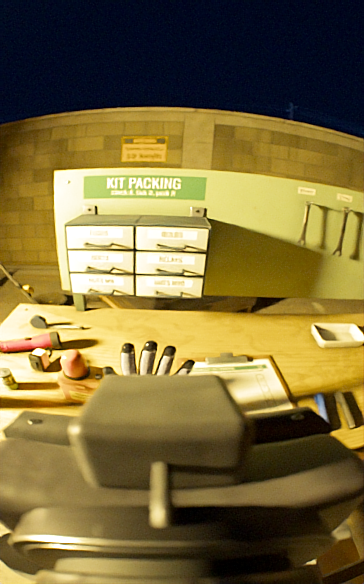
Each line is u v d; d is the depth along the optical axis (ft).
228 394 0.196
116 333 2.654
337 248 2.471
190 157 9.085
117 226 2.029
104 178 2.234
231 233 2.512
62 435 0.220
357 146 8.468
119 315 2.971
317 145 8.632
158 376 0.243
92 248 2.118
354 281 2.771
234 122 8.323
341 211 2.375
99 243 2.088
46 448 0.187
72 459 0.175
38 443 0.195
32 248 10.785
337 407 1.754
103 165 9.170
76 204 2.349
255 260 2.649
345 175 9.206
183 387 0.213
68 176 2.209
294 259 2.642
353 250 2.583
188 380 0.231
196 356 2.388
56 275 9.987
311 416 0.251
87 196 2.314
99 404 0.175
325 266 2.680
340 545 0.645
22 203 9.766
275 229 2.488
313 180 9.416
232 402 0.179
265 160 9.089
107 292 2.307
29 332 2.540
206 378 0.235
